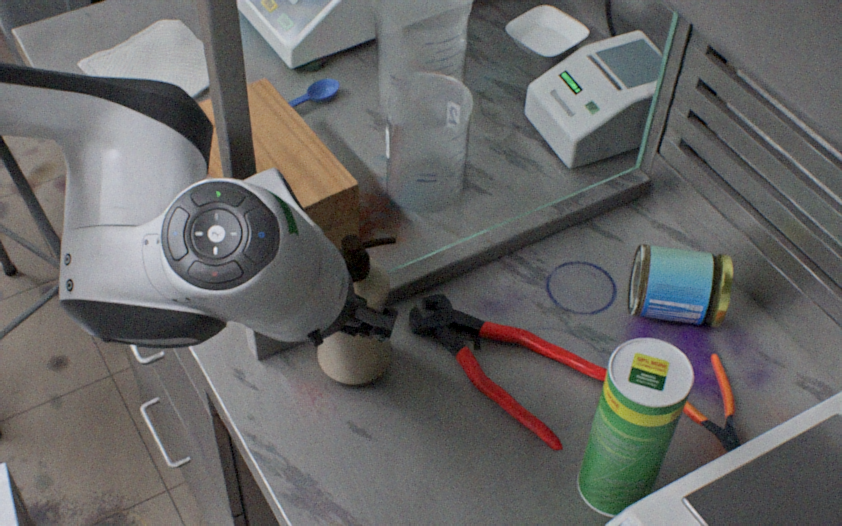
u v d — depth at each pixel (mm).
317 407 1054
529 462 1015
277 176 823
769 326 1117
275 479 1003
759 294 1128
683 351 1096
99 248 707
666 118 1158
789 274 1074
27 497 2009
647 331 1113
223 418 1072
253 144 879
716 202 1133
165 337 715
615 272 1164
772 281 1101
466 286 1152
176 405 1609
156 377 1707
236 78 822
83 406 2138
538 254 1181
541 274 1162
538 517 979
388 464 1014
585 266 1170
